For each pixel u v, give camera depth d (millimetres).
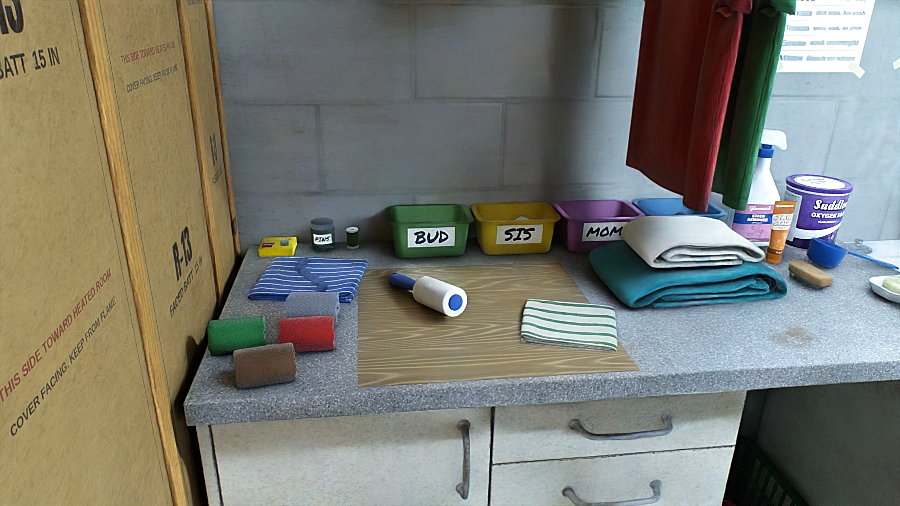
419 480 1073
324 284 1265
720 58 1017
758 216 1485
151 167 899
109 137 746
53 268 608
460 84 1413
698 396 1081
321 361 1025
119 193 771
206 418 930
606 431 1084
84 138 687
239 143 1401
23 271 554
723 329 1141
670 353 1063
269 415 942
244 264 1379
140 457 817
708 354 1061
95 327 697
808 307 1226
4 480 518
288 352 951
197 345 1106
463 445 1015
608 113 1481
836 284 1325
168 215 963
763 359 1049
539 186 1531
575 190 1543
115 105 782
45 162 601
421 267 1374
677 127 1164
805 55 1485
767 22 1023
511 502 1117
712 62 1034
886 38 1498
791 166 1591
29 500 554
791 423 1744
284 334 1019
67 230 640
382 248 1475
